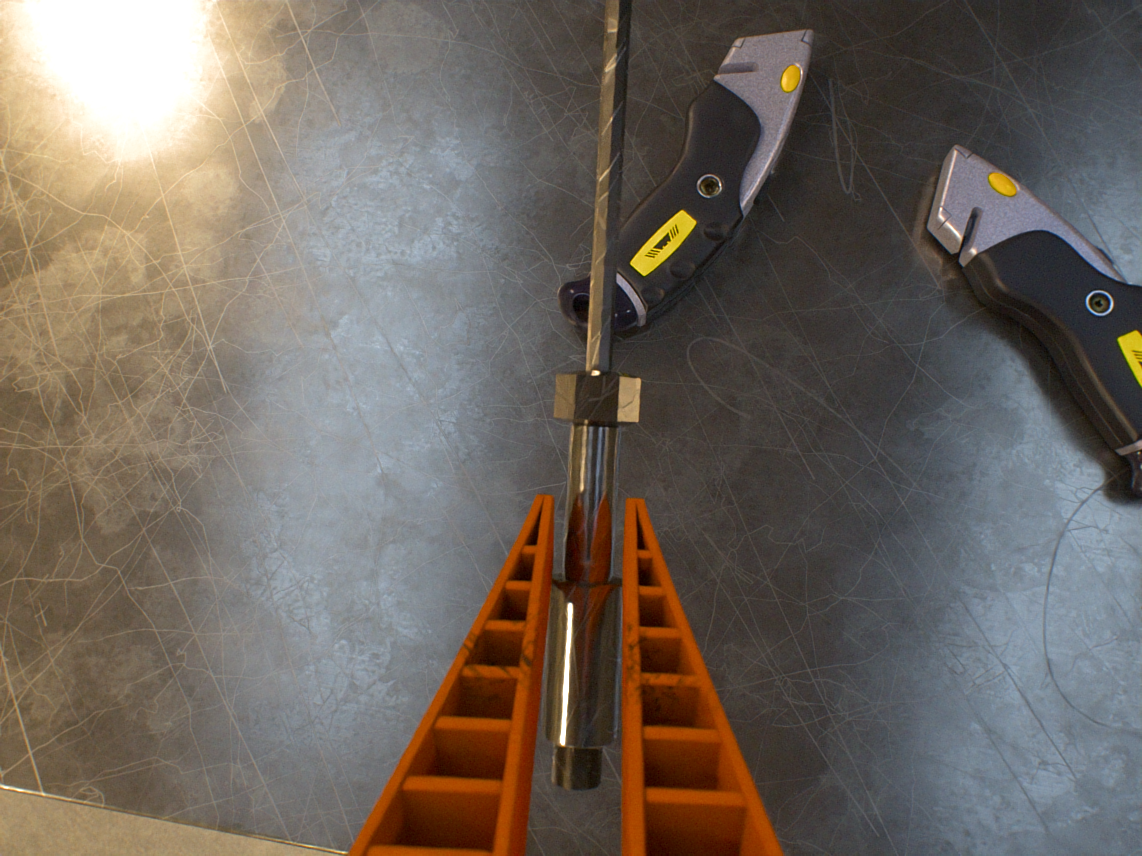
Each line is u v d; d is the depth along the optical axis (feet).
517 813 0.458
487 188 1.397
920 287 1.329
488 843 0.471
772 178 1.373
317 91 1.444
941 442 1.286
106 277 1.406
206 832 4.087
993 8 1.403
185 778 1.261
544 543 0.645
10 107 1.471
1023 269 1.247
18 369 1.387
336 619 1.289
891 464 1.284
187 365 1.372
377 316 1.369
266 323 1.377
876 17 1.412
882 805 1.203
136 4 1.492
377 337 1.363
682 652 0.559
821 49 1.407
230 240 1.405
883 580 1.256
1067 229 1.266
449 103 1.427
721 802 0.450
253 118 1.442
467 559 1.294
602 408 0.697
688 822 0.456
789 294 1.338
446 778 0.461
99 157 1.445
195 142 1.440
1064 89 1.372
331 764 1.253
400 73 1.441
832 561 1.264
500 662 0.577
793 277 1.343
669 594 0.595
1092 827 1.183
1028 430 1.282
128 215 1.423
